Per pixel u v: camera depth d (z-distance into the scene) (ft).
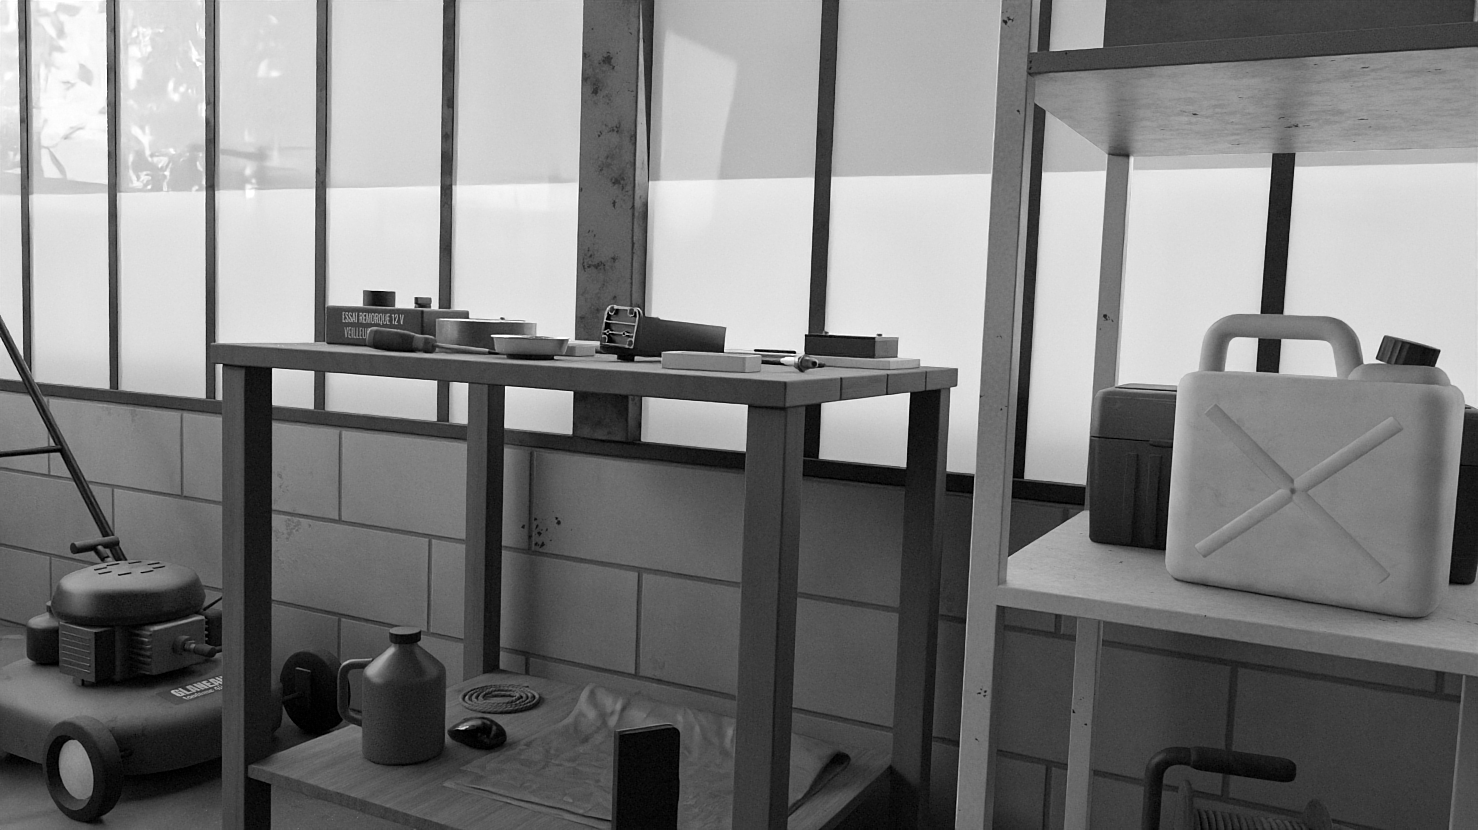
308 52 8.233
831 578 6.442
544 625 7.382
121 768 6.277
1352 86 3.574
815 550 6.477
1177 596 3.647
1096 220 5.816
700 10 6.774
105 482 9.339
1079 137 5.831
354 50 8.032
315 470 8.241
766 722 4.349
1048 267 5.939
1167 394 4.359
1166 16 3.548
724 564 6.751
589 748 6.035
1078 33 5.804
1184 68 3.414
